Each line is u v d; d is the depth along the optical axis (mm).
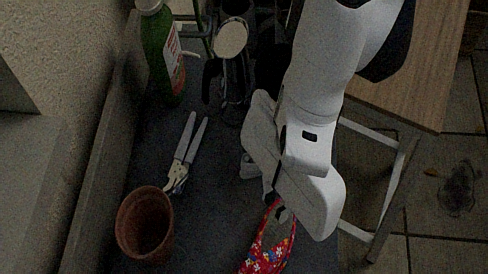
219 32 795
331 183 542
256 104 619
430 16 1076
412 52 1030
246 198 820
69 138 709
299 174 549
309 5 463
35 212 621
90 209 718
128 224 746
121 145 841
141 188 739
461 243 1575
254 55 1963
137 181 863
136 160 886
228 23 797
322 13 446
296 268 747
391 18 525
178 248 788
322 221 542
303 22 474
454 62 1003
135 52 898
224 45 780
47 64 707
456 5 1083
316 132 506
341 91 500
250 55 1956
